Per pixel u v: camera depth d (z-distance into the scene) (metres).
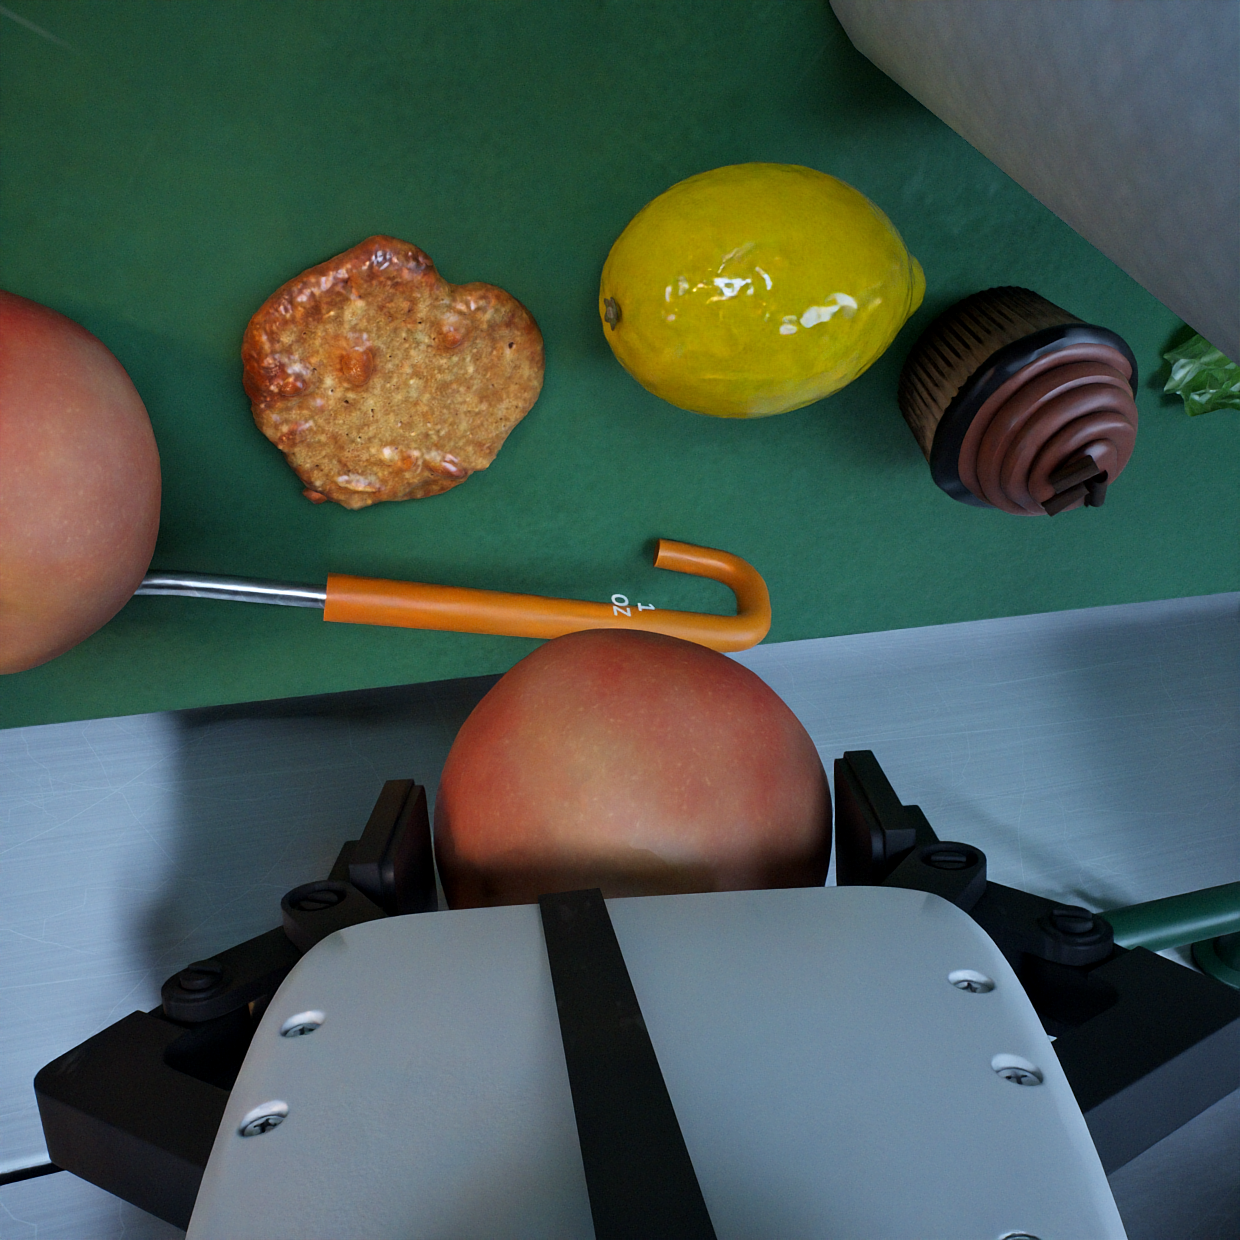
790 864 0.230
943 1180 0.119
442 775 0.252
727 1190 0.116
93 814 0.358
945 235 0.349
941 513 0.431
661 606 0.415
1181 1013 0.171
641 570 0.400
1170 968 0.182
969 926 0.169
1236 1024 0.170
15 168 0.257
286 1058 0.147
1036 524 0.453
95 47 0.246
